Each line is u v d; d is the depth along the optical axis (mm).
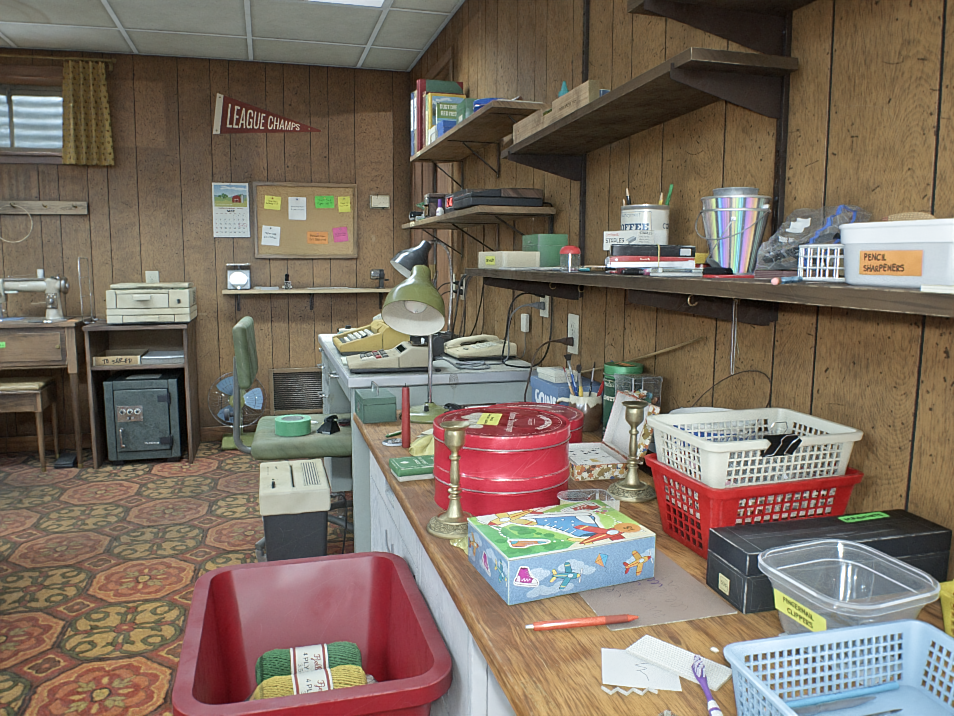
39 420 3530
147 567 2478
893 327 1011
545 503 1186
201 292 4118
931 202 944
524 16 2394
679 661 746
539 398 1979
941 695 666
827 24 1106
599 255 1917
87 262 3828
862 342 1067
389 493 1730
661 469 1071
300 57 3975
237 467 3699
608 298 1875
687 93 1303
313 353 4340
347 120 4216
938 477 946
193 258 4082
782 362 1241
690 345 1515
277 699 989
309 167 4192
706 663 744
